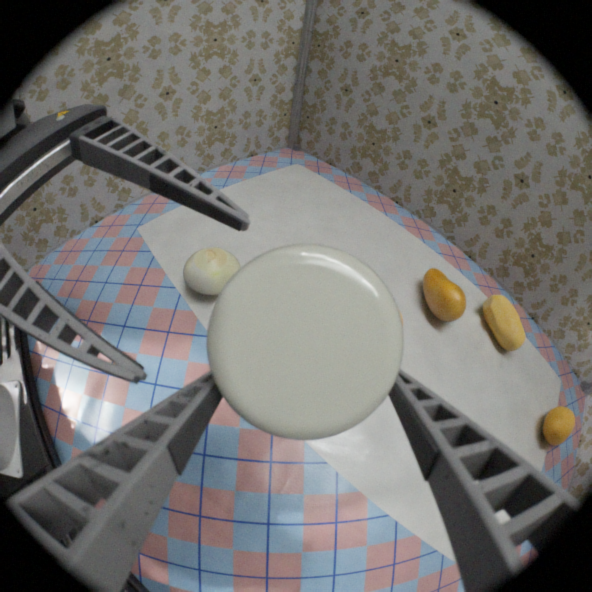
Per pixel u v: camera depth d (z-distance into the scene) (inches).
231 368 2.63
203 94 15.10
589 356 11.07
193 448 2.29
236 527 7.38
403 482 8.94
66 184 12.00
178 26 8.70
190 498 7.81
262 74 16.75
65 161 3.58
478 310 15.27
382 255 16.95
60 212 12.91
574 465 7.86
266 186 20.41
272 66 16.54
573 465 7.92
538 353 13.70
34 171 2.70
